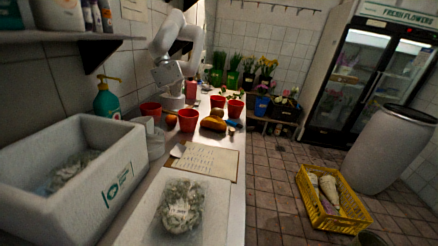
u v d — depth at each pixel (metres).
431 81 1.762
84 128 0.489
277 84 2.707
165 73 0.717
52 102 0.444
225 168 0.592
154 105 0.840
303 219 1.358
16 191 0.235
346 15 1.685
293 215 1.384
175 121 0.816
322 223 1.322
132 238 0.330
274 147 2.314
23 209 0.221
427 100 1.784
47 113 0.436
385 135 1.394
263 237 1.196
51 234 0.251
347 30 1.675
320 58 2.164
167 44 0.667
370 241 1.026
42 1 0.270
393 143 1.354
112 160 0.349
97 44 0.474
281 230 1.256
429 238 1.259
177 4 1.101
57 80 0.446
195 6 1.463
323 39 2.155
